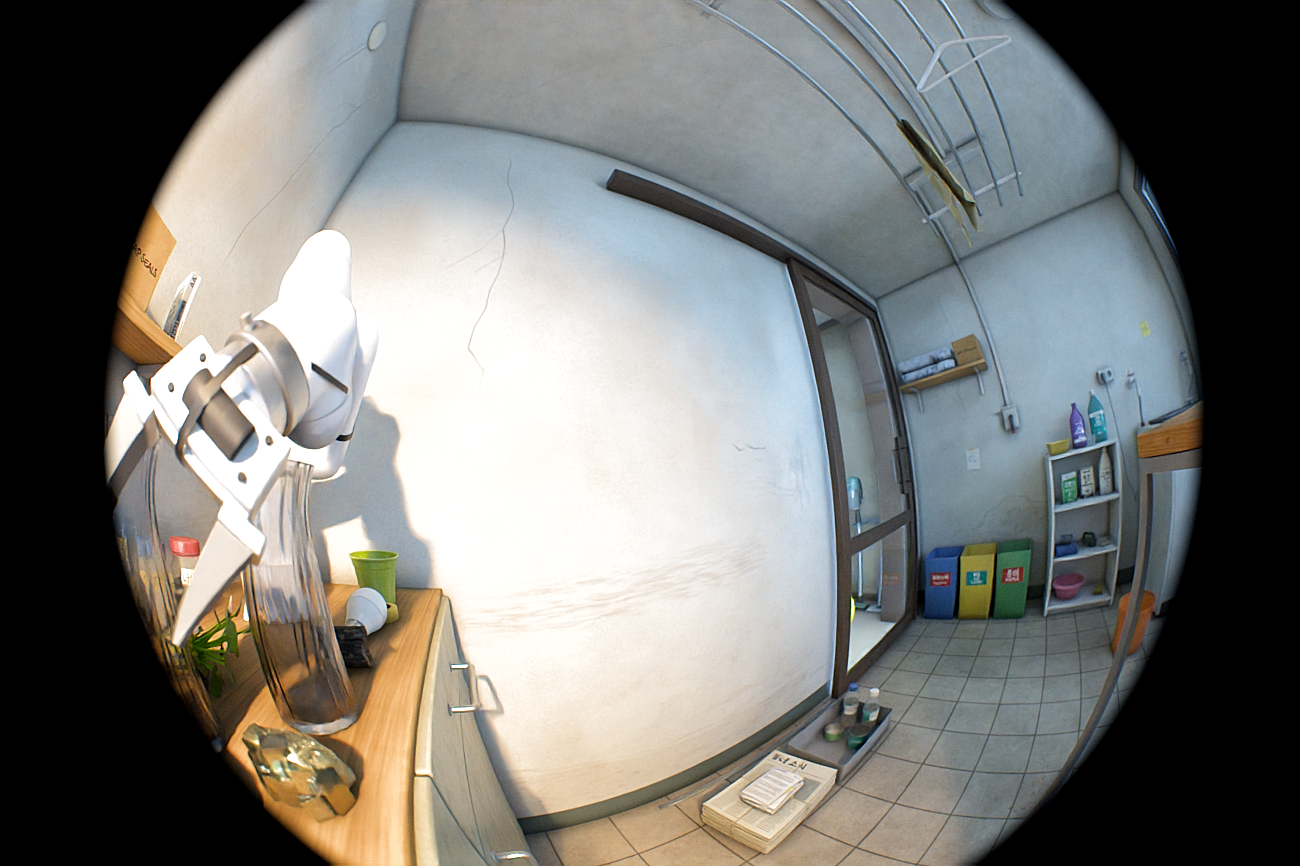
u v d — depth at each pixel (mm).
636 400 885
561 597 674
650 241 1049
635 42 572
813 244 1619
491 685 536
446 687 276
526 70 618
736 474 1004
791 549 1066
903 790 355
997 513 1315
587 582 712
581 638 669
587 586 710
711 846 368
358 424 530
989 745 309
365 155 552
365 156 555
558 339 810
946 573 1380
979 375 1477
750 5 407
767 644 930
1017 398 1244
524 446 714
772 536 1031
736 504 980
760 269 1348
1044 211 762
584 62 631
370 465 530
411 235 646
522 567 650
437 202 694
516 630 604
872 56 475
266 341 96
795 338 1350
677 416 940
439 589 531
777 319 1312
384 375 577
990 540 1326
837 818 360
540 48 545
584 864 298
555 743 550
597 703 635
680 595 821
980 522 1413
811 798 436
